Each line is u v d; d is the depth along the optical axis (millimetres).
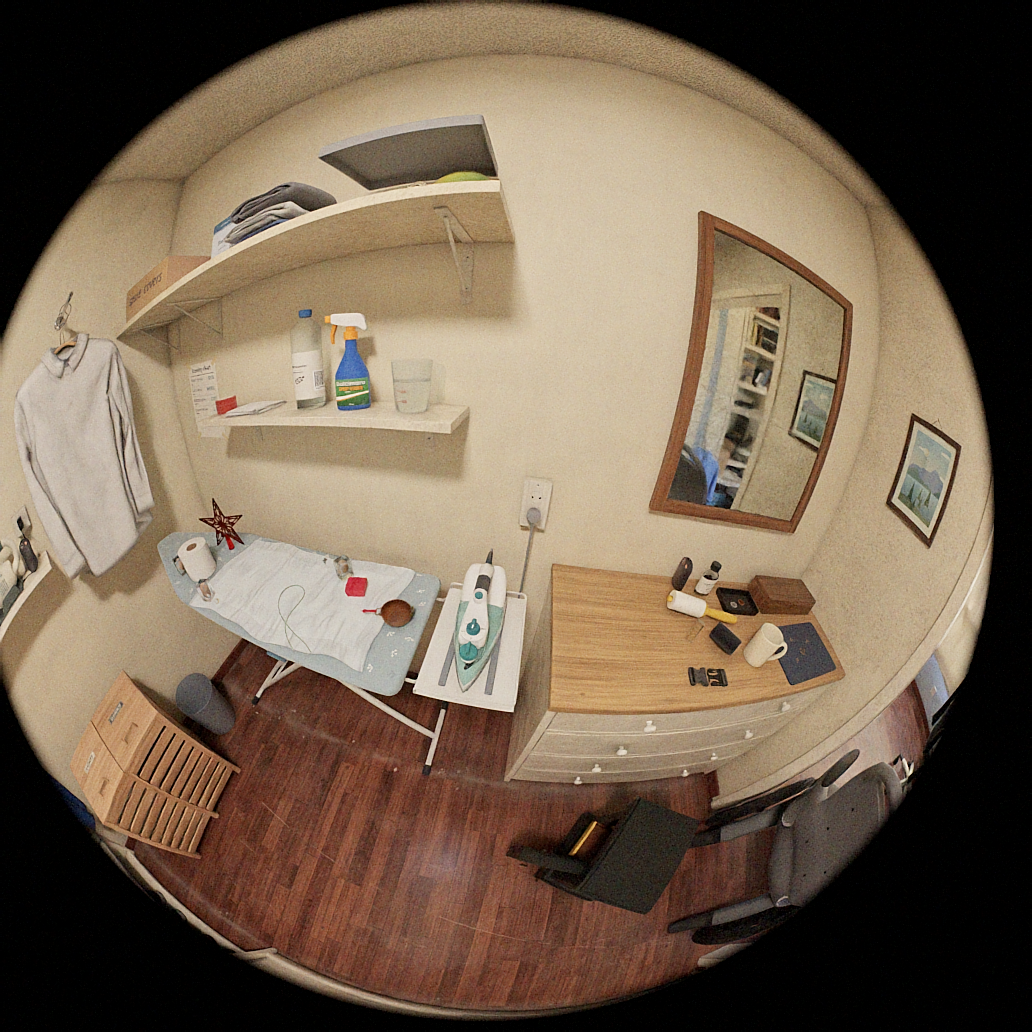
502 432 737
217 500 1064
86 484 399
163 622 842
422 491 859
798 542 707
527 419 711
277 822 640
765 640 509
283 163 375
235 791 684
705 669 552
